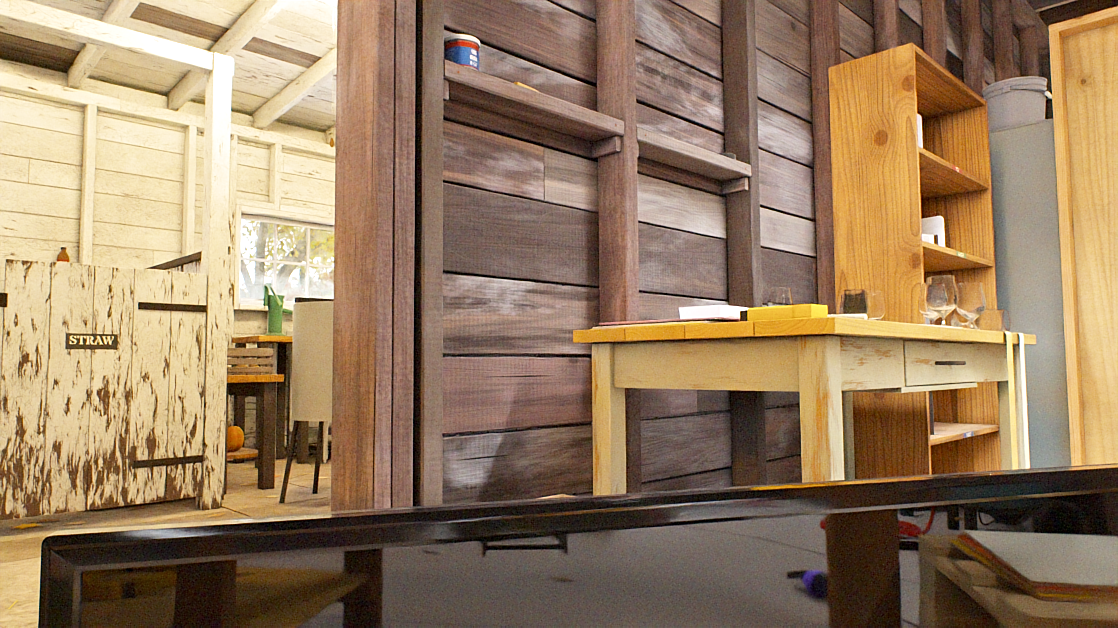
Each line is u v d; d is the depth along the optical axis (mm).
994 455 3005
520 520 395
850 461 2486
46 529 3179
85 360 3263
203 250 3708
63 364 3205
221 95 3734
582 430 1873
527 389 1749
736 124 2371
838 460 1315
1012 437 1936
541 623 399
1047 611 501
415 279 1459
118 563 339
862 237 2615
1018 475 499
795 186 2731
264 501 3808
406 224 1422
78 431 3231
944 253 2667
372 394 1357
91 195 4878
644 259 2083
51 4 4184
